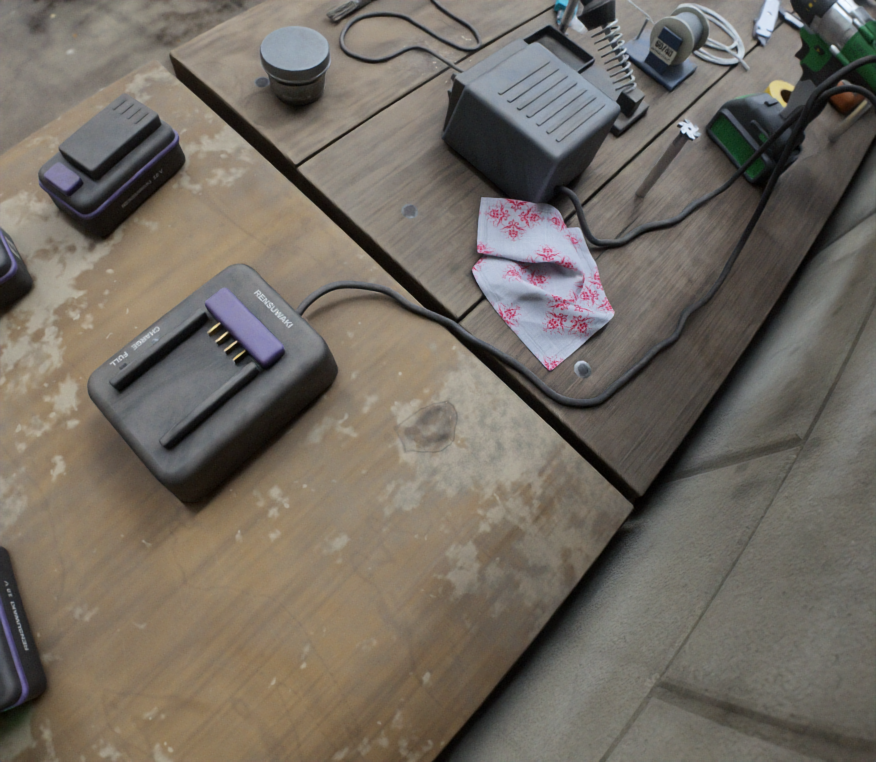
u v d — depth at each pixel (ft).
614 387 1.557
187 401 1.203
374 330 1.534
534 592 1.359
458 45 1.954
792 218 1.947
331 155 1.715
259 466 1.364
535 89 1.553
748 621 0.813
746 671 0.727
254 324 1.242
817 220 1.970
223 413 1.206
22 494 1.250
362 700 1.220
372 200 1.679
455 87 1.575
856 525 0.756
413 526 1.371
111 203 1.443
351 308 1.546
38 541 1.222
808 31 1.517
